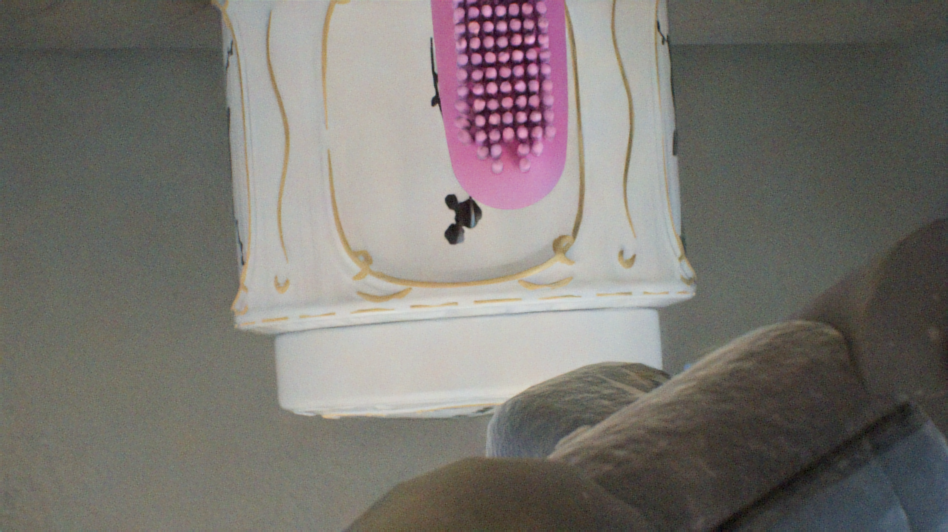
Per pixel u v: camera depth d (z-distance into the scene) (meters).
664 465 0.131
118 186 0.546
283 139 0.418
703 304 0.604
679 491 0.130
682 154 0.605
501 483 0.128
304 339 0.426
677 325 0.601
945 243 0.139
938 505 0.134
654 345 0.435
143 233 0.547
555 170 0.336
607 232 0.415
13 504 0.531
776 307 0.613
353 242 0.411
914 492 0.133
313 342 0.424
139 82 0.549
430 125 0.409
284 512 0.556
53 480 0.535
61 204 0.540
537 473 0.130
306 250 0.415
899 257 0.137
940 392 0.136
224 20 0.432
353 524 0.131
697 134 0.607
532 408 0.185
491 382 0.413
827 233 0.620
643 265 0.420
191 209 0.552
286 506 0.557
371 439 0.566
